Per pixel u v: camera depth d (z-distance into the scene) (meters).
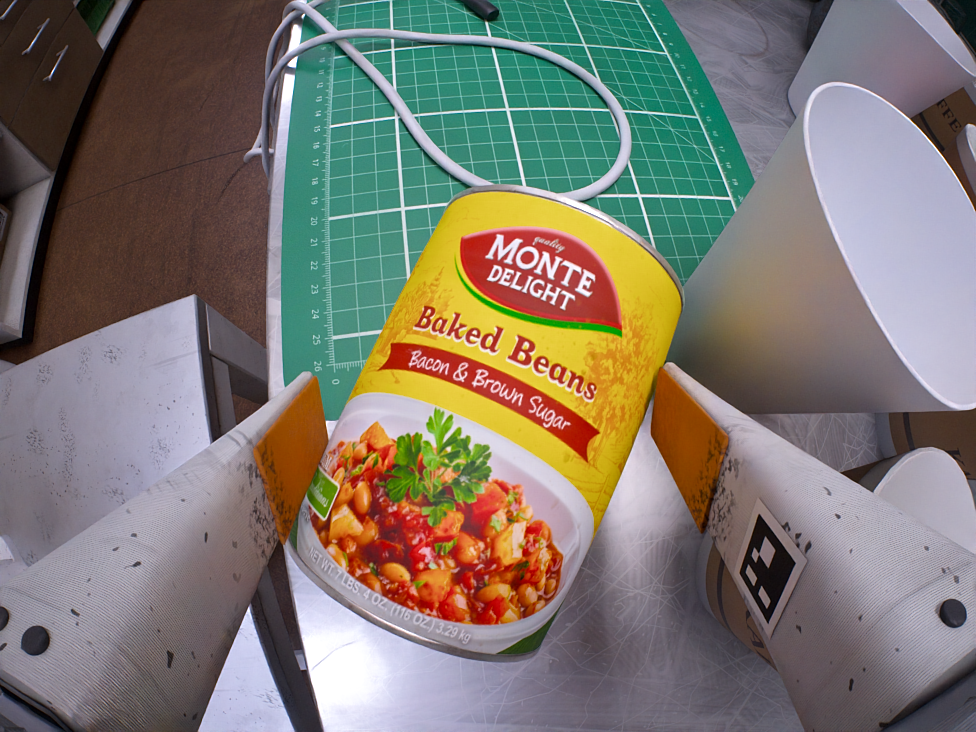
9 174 0.900
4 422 0.249
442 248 0.118
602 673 0.161
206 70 1.242
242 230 1.133
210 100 1.215
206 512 0.064
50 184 1.017
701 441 0.089
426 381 0.103
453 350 0.103
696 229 0.196
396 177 0.190
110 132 1.180
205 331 0.286
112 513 0.057
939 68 0.112
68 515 0.243
